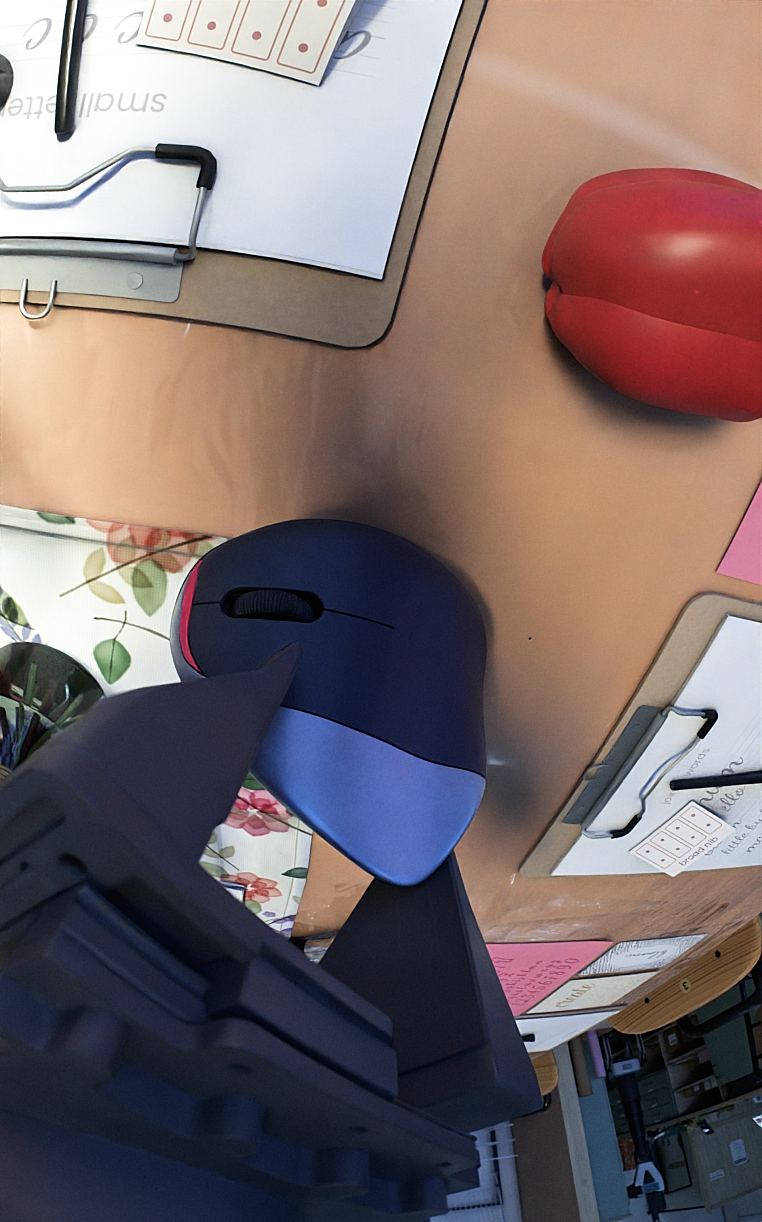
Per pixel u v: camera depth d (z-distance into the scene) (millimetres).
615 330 120
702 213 95
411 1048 90
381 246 147
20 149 113
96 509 198
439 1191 56
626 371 126
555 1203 1944
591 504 208
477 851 347
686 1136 4575
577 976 529
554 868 359
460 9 102
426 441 192
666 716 270
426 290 161
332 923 405
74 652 237
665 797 318
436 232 150
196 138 122
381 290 158
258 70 111
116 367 168
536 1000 561
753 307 103
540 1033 671
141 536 205
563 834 336
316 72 111
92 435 181
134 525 204
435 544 216
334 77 114
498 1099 79
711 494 206
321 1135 50
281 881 358
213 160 124
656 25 102
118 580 216
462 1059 84
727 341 112
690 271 101
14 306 150
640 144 130
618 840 343
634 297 112
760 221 91
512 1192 2277
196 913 51
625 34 106
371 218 142
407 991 103
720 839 328
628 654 254
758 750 299
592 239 110
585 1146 2072
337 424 187
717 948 612
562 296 135
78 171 122
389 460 195
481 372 178
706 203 95
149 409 178
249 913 57
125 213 133
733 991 3012
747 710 276
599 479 202
